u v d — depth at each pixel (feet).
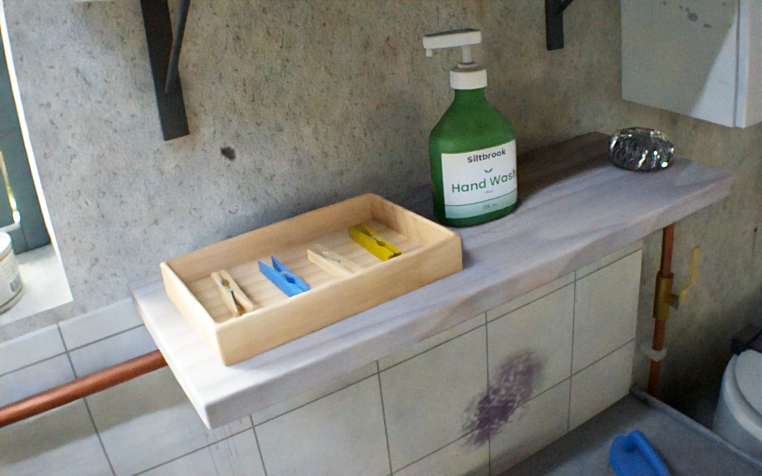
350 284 1.594
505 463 3.094
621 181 2.239
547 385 3.074
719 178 2.199
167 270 1.709
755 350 3.433
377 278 1.633
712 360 4.039
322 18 1.977
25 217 2.117
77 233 1.772
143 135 1.796
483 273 1.760
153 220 1.887
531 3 2.385
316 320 1.570
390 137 2.239
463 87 1.888
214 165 1.940
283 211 2.110
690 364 3.876
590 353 3.185
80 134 1.696
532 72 2.486
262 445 2.304
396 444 2.658
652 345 3.418
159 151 1.836
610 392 3.401
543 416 3.137
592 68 2.653
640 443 2.748
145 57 1.731
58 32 1.579
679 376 3.841
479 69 1.883
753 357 3.386
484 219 2.015
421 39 2.186
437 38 1.818
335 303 1.586
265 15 1.879
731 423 3.210
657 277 3.211
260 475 2.339
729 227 3.651
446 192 1.969
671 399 3.878
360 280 1.606
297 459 2.409
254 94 1.939
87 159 1.728
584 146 2.585
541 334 2.932
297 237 1.953
